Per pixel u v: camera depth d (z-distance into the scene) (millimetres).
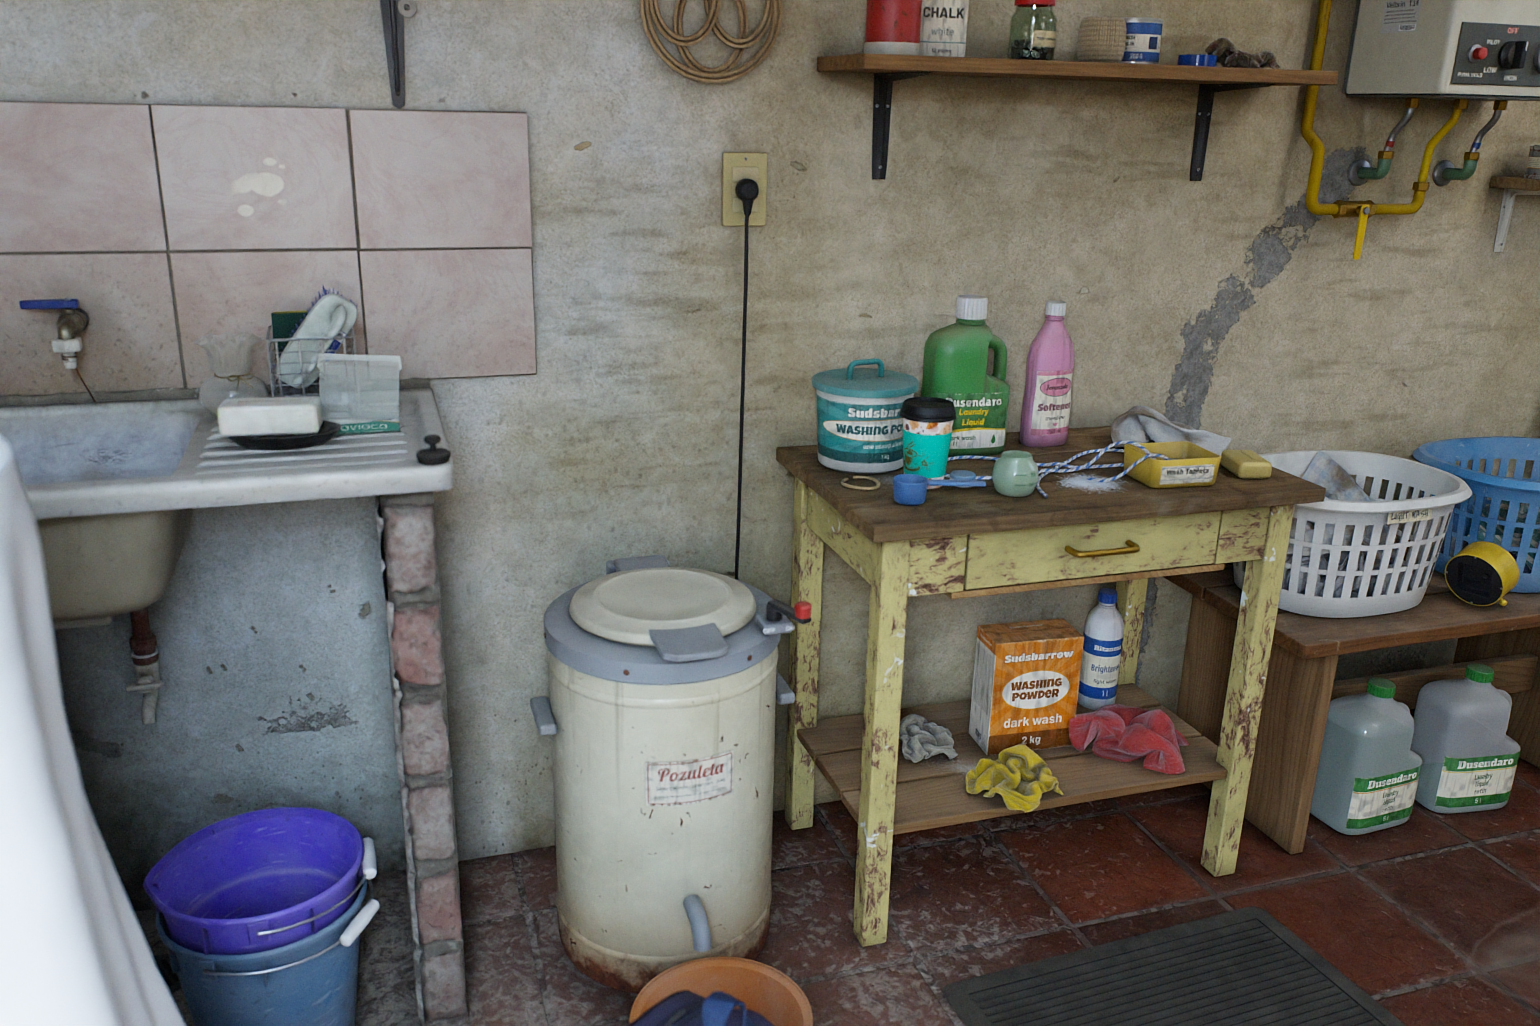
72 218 1734
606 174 1956
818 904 2144
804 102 2019
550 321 1999
